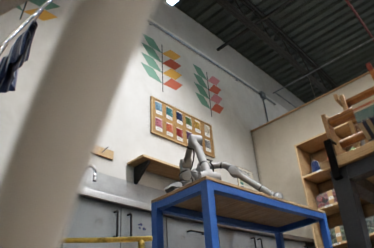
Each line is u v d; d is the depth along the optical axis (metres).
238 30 4.925
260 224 2.135
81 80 0.084
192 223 2.074
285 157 3.840
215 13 4.659
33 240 0.081
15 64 1.234
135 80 3.142
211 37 4.862
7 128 2.044
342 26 4.930
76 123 0.084
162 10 4.201
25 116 0.085
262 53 5.428
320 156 3.523
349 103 1.576
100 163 2.473
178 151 3.163
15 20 2.410
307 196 3.151
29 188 0.080
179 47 3.941
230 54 5.079
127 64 0.094
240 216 1.958
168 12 4.286
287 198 3.640
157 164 2.673
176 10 4.460
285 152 3.863
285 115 4.038
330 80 5.999
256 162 4.107
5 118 2.060
